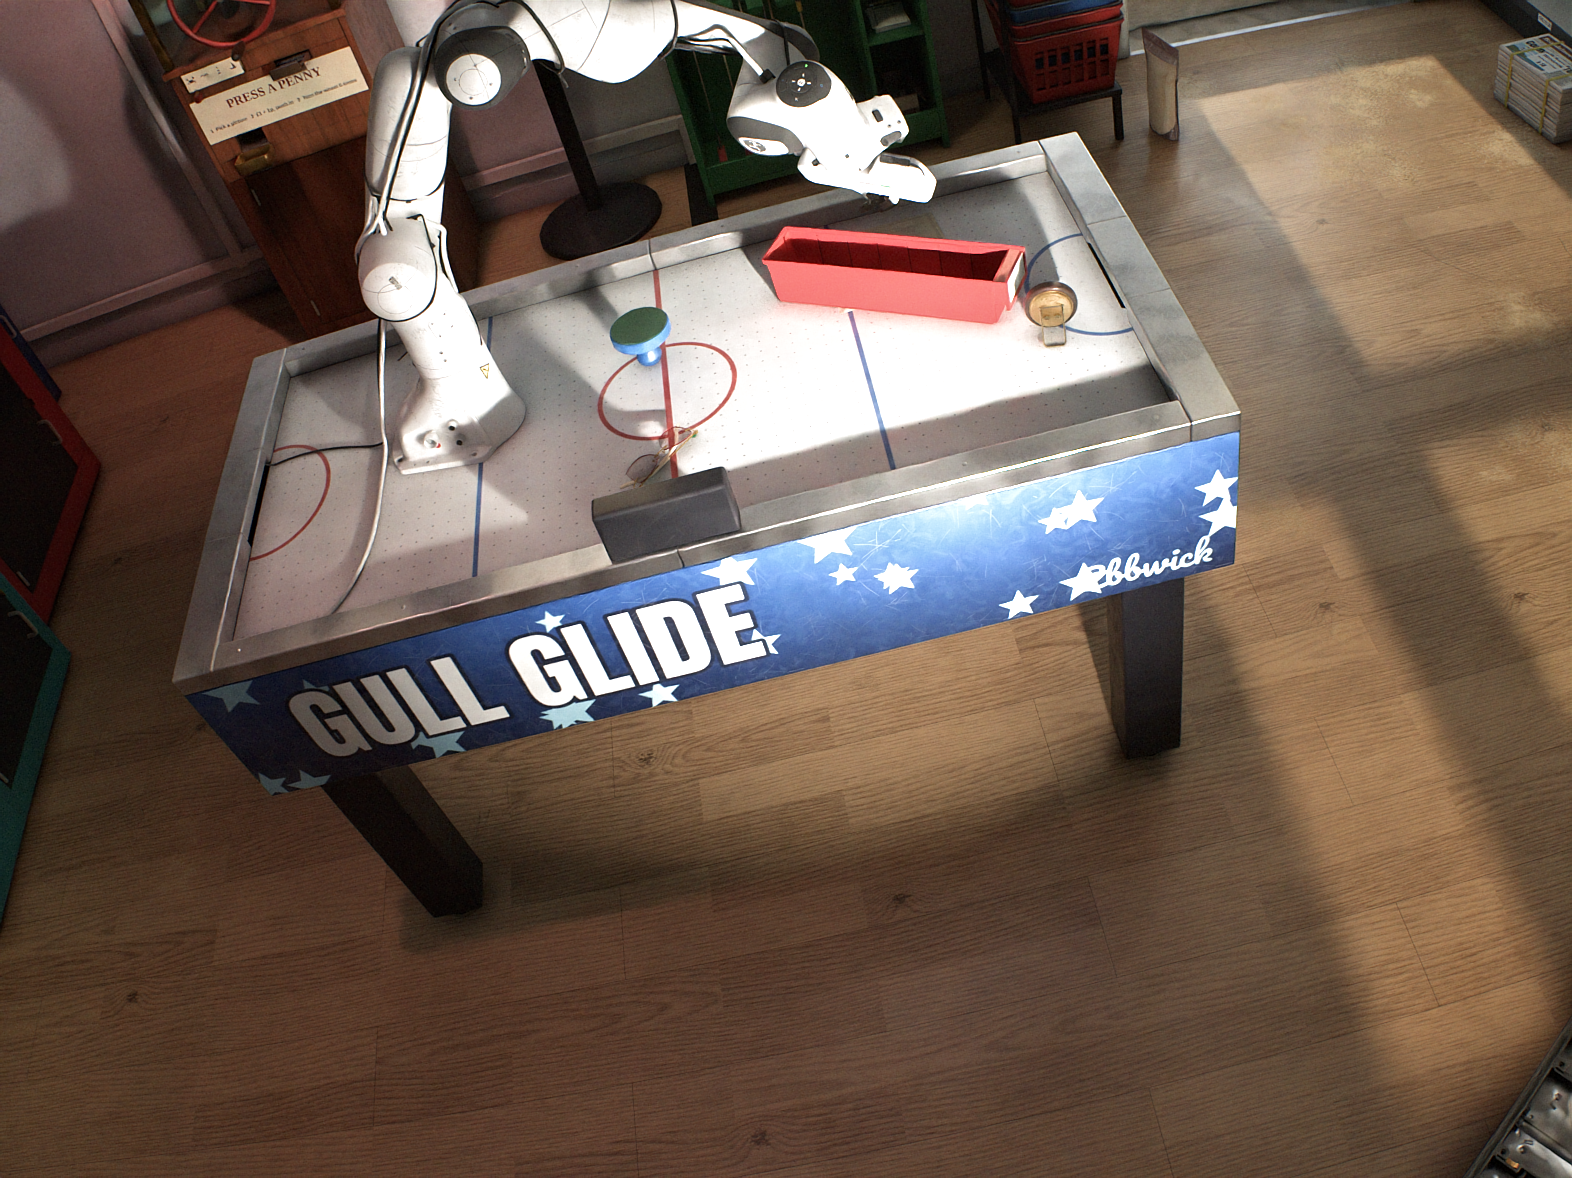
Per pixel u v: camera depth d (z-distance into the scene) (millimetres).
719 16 1672
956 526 1756
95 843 2702
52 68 3421
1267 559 2504
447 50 1528
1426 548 2431
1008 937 2126
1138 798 2237
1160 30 3925
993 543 1788
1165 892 2111
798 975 2166
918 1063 2019
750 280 2147
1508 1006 1838
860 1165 1931
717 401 1961
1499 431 2576
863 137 1725
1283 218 3182
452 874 2256
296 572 1929
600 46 1588
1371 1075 1831
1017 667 2476
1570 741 2094
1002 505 1737
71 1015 2415
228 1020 2338
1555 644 2223
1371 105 3439
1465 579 2363
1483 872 1989
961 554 1796
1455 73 3468
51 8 3292
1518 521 2418
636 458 1917
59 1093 2300
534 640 1816
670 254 2211
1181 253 3172
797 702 2539
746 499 1809
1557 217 2973
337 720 1890
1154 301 1841
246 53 3063
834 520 1720
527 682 1878
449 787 2591
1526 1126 1594
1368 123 3382
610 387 2042
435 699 1881
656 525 1695
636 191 3872
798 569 1778
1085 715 2372
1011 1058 1990
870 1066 2034
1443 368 2727
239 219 3889
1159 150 3488
